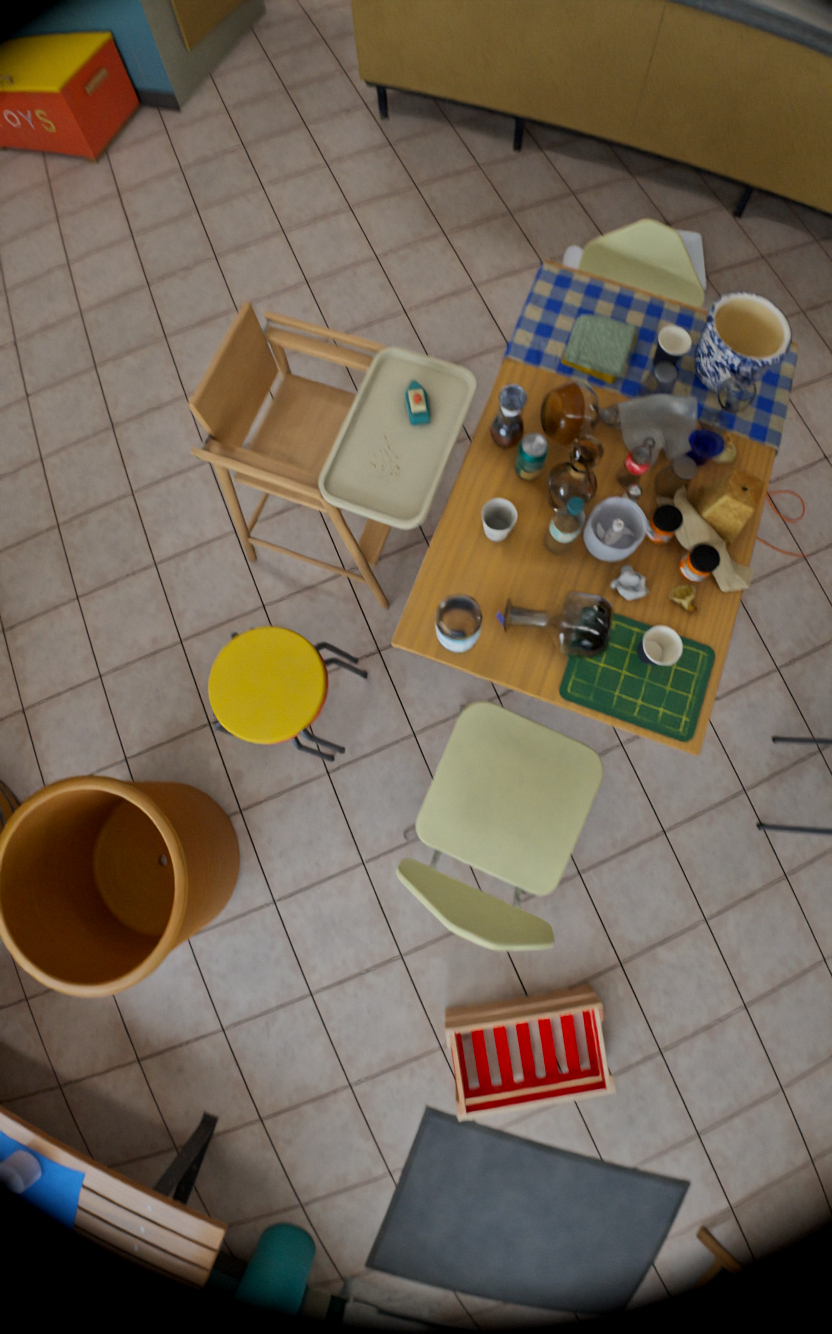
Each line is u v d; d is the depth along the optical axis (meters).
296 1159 1.731
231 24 2.751
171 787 1.833
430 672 2.089
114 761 2.022
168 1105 1.765
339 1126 1.757
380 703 2.066
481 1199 1.697
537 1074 1.795
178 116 2.724
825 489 2.245
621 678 1.339
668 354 1.441
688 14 1.804
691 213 2.555
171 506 2.235
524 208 2.555
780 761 2.015
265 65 2.806
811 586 2.157
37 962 1.435
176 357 2.385
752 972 1.859
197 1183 1.704
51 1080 1.773
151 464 2.275
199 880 1.588
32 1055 1.791
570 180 2.595
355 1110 1.770
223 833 1.853
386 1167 1.727
